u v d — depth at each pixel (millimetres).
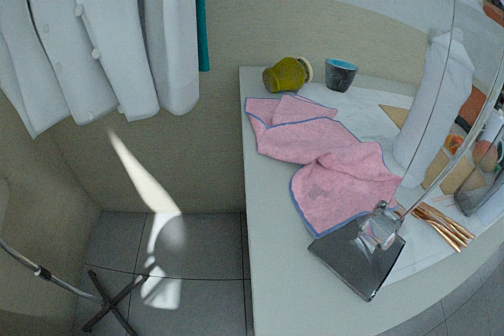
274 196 249
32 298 396
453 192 233
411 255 175
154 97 278
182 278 913
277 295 165
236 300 843
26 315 305
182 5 205
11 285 299
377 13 469
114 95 309
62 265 693
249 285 900
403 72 619
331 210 223
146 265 943
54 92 270
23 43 164
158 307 785
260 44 575
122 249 994
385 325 127
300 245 202
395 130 365
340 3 464
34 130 278
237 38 558
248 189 257
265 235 212
